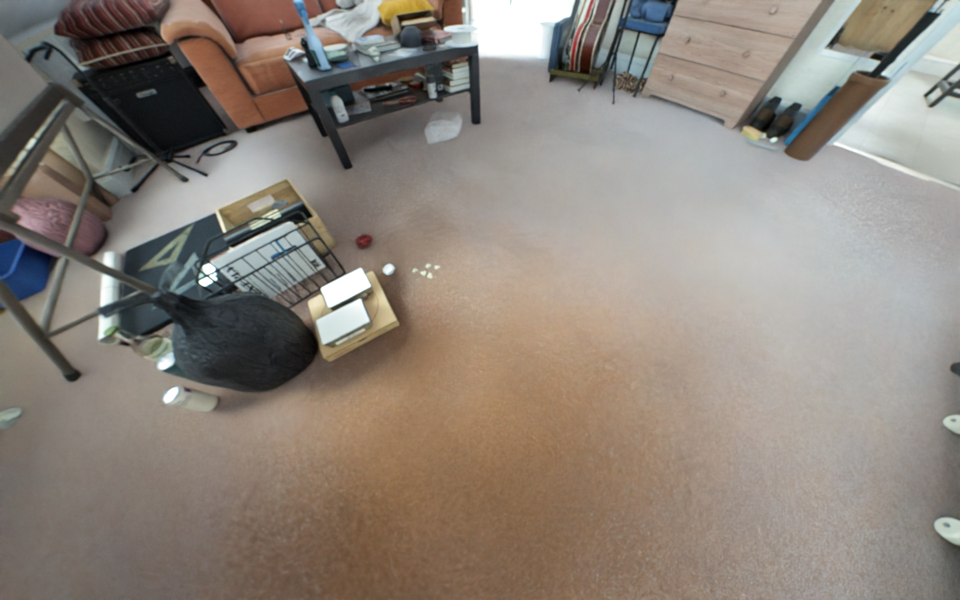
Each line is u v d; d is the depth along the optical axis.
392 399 0.771
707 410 0.731
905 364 0.786
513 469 0.665
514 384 0.791
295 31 1.848
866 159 1.540
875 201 1.288
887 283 0.977
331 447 0.698
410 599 0.528
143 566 0.550
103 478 0.648
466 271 1.041
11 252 1.063
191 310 0.549
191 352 0.565
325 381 0.802
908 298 0.934
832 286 0.972
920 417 0.694
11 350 0.867
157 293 0.504
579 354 0.840
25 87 0.840
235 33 1.758
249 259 0.855
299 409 0.755
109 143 1.510
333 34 1.766
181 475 0.655
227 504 0.621
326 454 0.688
